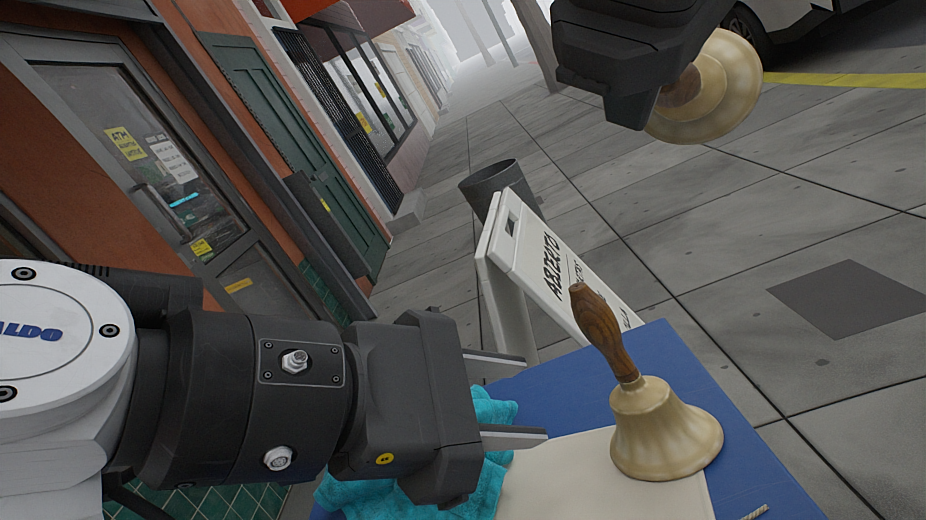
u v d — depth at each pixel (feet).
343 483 1.787
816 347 6.387
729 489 1.332
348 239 13.015
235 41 15.278
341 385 0.930
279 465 0.892
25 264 0.746
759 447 1.399
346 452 1.013
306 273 12.331
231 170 11.596
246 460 0.874
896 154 9.622
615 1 0.745
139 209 8.444
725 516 1.278
